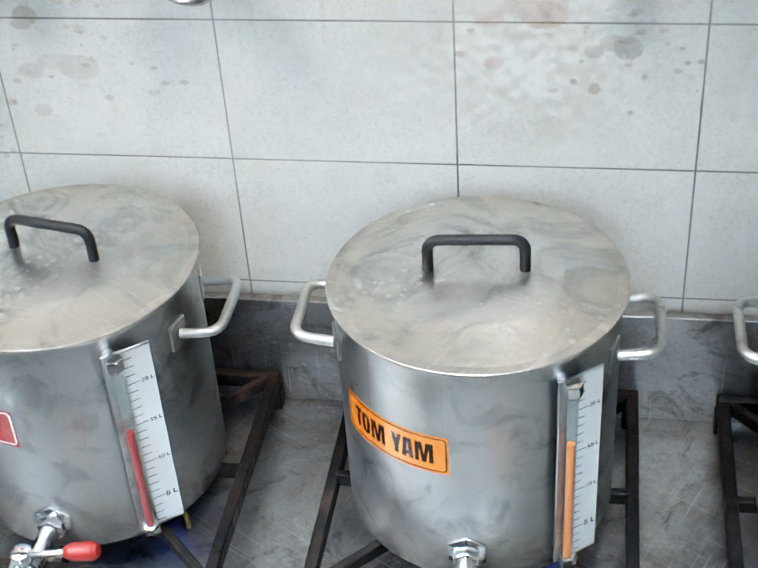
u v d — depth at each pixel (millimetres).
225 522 1668
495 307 1439
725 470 1685
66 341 1456
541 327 1413
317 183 1762
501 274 1484
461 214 1599
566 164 1685
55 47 1701
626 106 1624
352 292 1490
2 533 1757
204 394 1653
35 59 1716
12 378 1483
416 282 1485
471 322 1421
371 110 1683
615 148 1661
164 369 1554
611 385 1499
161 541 1728
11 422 1527
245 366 1917
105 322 1477
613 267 1501
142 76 1706
